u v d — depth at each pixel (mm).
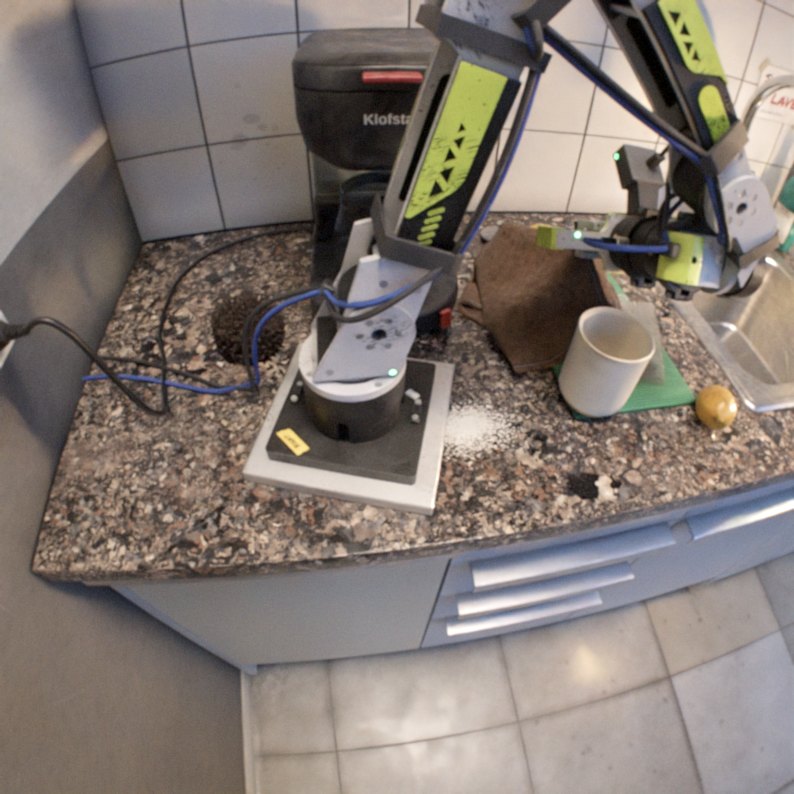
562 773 907
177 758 577
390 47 363
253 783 875
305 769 923
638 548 573
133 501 421
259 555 393
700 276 351
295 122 623
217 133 614
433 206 277
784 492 622
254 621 669
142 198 667
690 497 430
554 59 583
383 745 968
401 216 287
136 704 510
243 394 510
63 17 403
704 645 1085
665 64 215
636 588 913
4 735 266
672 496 430
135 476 439
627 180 394
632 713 989
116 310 610
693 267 331
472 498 432
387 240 293
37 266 425
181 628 676
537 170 730
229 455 459
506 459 460
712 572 1005
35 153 402
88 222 539
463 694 1048
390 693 1050
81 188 514
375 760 943
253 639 762
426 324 556
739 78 593
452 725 998
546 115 654
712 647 1079
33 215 412
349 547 400
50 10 371
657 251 329
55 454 446
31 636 346
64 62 429
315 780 907
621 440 475
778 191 778
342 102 355
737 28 522
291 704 1025
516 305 557
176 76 536
